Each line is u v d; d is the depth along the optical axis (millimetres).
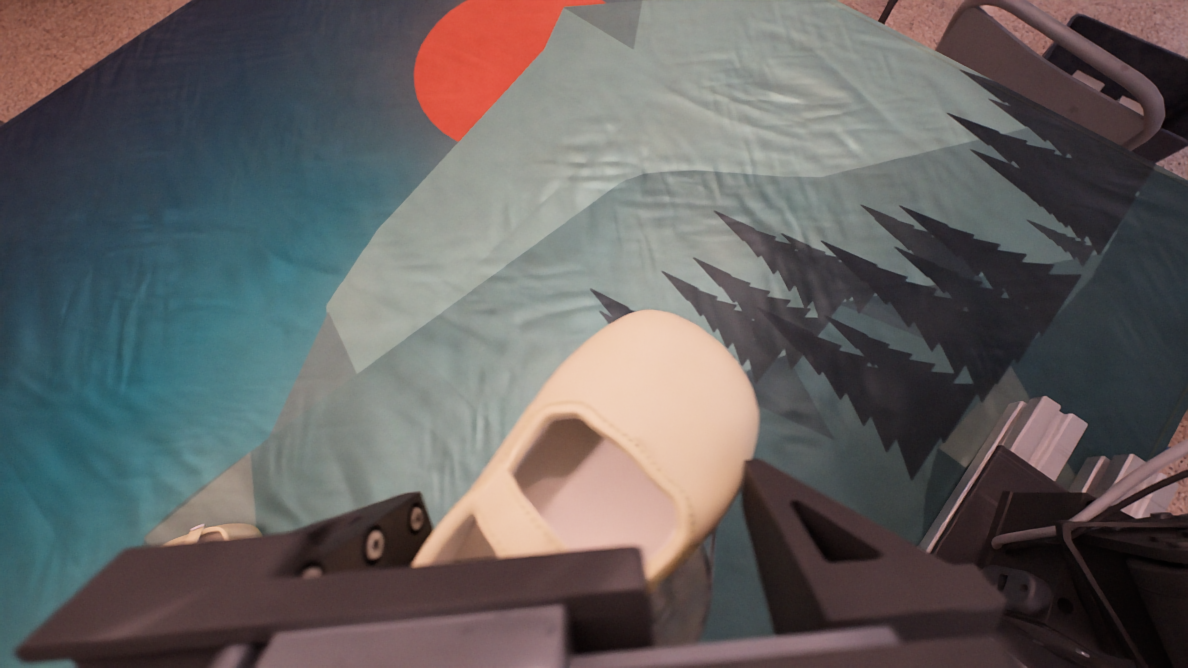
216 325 495
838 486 421
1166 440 422
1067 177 513
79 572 422
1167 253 480
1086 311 463
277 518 431
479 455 442
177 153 571
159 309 504
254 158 564
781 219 510
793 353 461
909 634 82
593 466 137
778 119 553
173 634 61
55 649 61
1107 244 485
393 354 477
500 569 65
